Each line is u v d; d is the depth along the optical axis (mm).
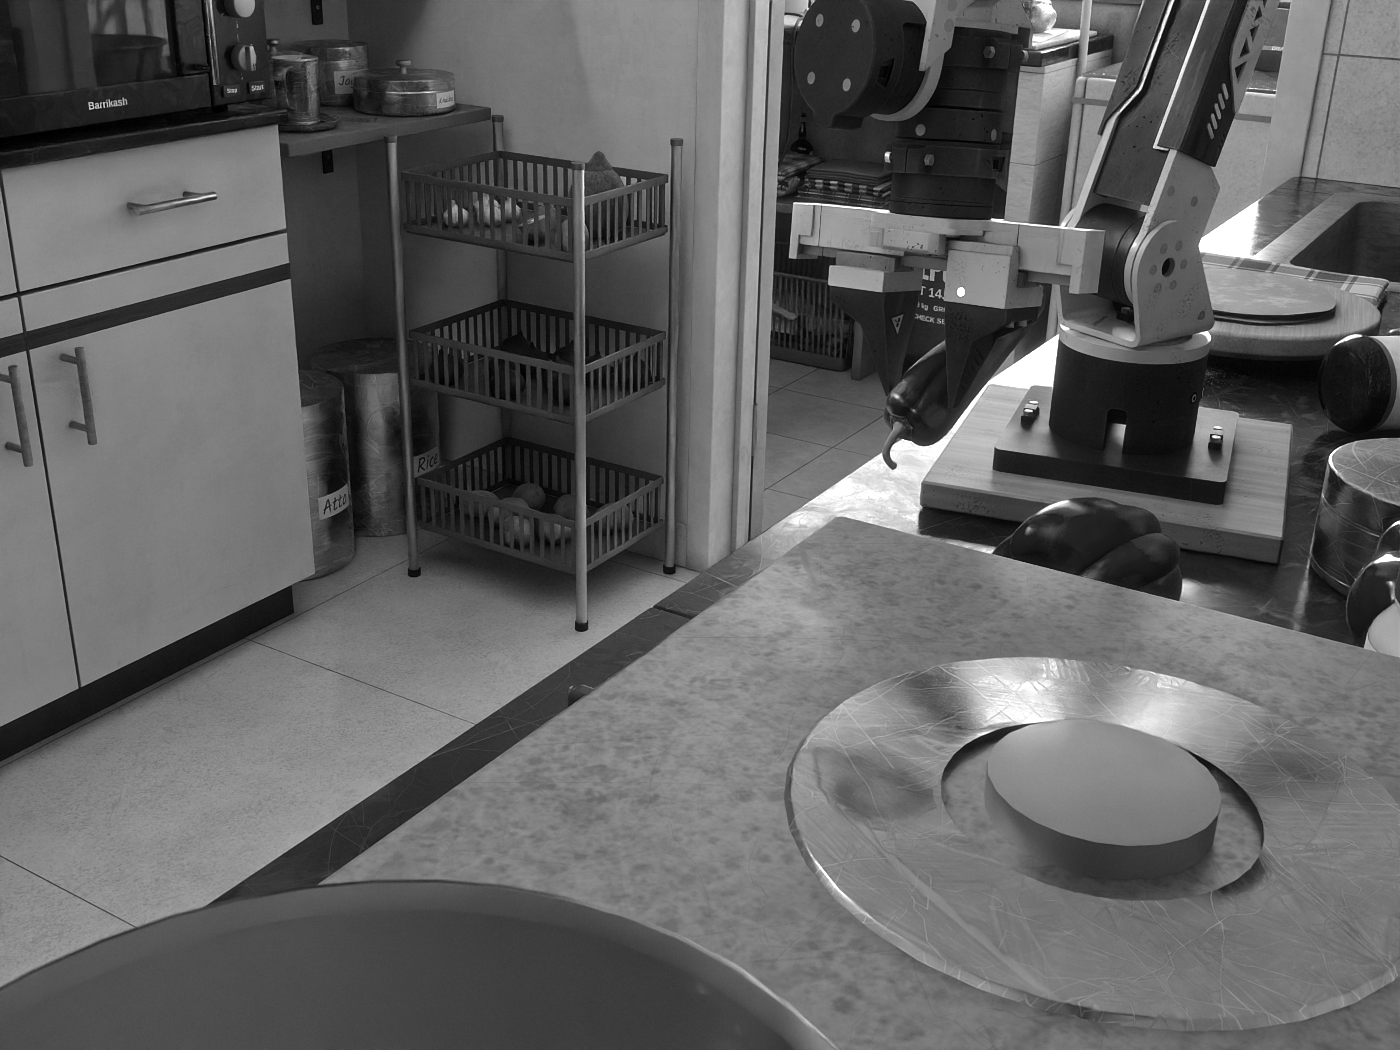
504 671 2473
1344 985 410
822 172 3860
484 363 2548
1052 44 3418
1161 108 919
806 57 786
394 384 2835
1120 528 745
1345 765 511
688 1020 237
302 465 2494
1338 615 841
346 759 2222
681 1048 240
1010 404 1099
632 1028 245
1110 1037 392
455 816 476
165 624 2321
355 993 252
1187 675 570
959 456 1000
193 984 241
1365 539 840
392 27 2815
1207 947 424
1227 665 578
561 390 2479
